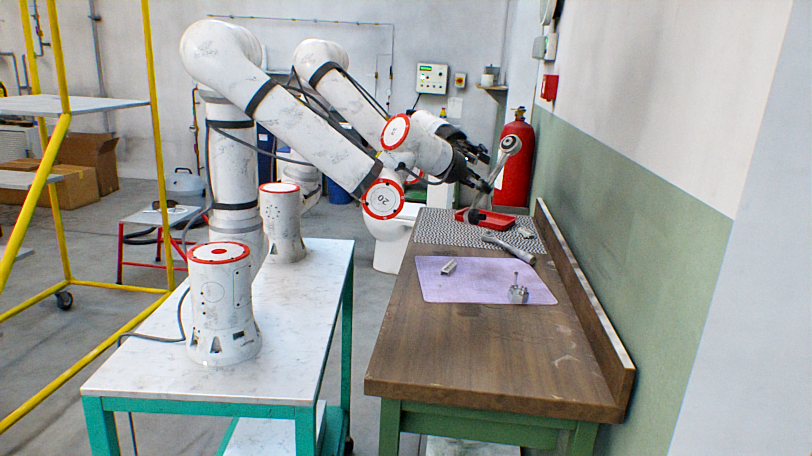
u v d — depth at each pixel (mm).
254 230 1090
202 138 5580
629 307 970
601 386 964
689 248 747
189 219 4260
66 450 1897
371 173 912
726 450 741
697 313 706
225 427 2074
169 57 5334
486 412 983
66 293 2873
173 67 5363
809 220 624
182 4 5147
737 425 726
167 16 5201
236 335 997
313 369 999
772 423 719
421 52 5048
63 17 5318
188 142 5612
